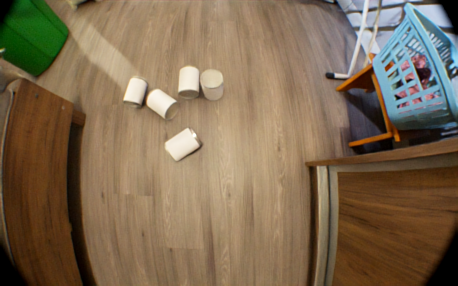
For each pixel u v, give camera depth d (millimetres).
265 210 559
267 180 582
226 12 753
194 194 570
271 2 782
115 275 480
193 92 600
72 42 742
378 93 448
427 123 225
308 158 599
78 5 848
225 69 674
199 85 657
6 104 228
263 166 593
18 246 178
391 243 202
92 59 699
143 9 773
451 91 128
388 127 417
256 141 612
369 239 272
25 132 294
